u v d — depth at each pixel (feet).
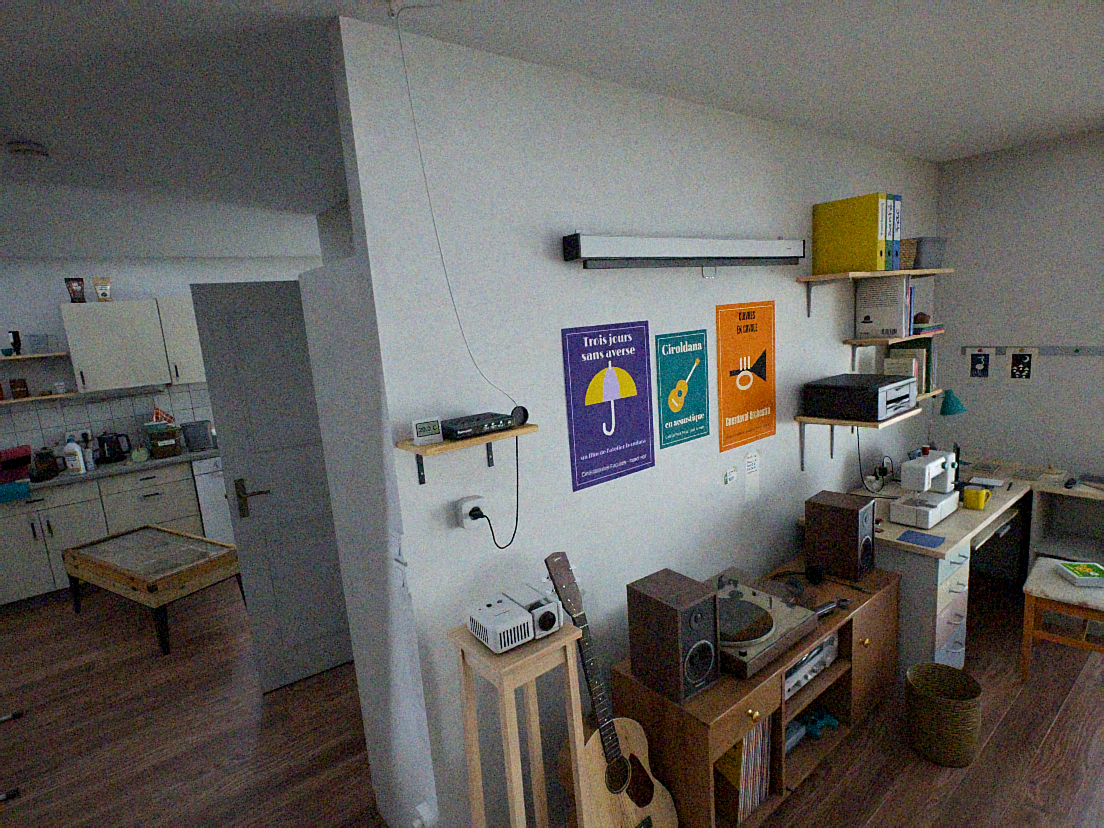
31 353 14.837
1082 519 10.550
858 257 8.487
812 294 9.002
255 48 4.885
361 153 4.665
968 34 5.683
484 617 4.531
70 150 7.045
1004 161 10.845
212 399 9.061
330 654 10.478
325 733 8.867
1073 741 7.638
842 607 7.357
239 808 7.581
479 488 5.635
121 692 10.311
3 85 5.209
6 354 14.209
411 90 4.872
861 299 9.874
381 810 7.248
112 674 10.898
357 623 6.730
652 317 6.921
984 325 11.498
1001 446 11.613
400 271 4.953
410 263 5.001
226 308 9.039
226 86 5.582
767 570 9.019
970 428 11.970
